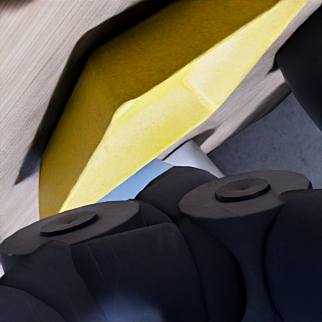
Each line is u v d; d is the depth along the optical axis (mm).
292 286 79
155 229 84
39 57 168
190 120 275
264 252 82
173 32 189
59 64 181
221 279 82
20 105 186
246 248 82
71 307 76
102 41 191
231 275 82
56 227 93
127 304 79
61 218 97
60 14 157
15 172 234
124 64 179
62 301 76
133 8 187
